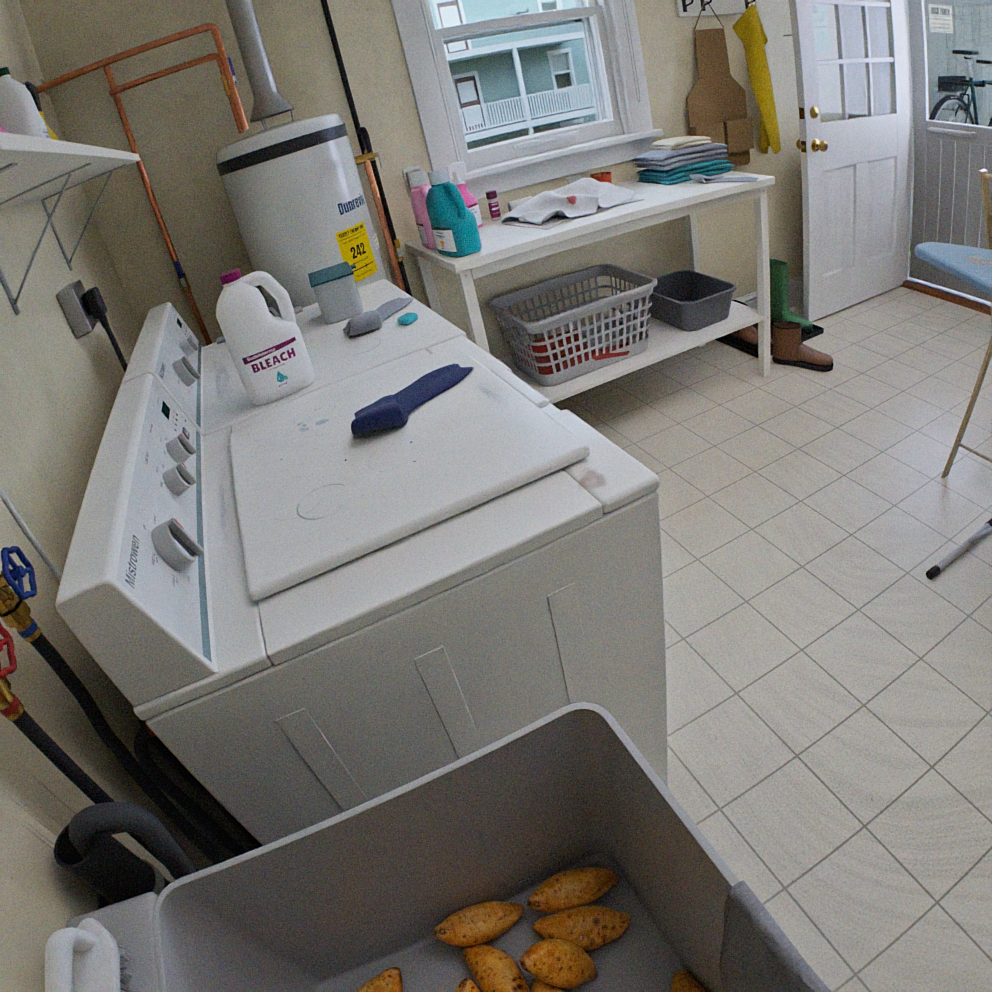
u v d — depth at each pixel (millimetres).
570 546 777
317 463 959
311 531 811
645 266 2857
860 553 1772
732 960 441
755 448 2328
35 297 1121
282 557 777
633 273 2477
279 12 1810
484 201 2425
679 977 579
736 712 1458
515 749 598
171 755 828
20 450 857
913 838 1073
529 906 715
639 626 909
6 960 375
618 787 622
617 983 612
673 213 2182
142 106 1781
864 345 2811
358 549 766
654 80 2441
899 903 976
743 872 1135
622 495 776
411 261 2425
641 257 2826
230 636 705
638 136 2472
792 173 2943
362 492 863
